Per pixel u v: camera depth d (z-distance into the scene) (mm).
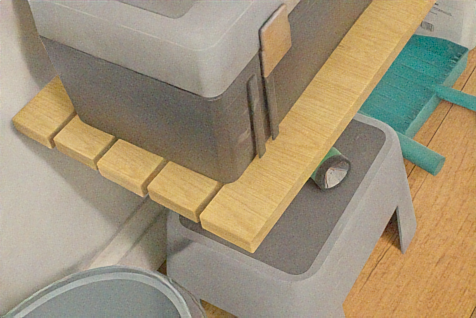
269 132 729
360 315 1102
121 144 757
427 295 1109
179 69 602
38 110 804
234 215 684
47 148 895
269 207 685
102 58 655
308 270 912
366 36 818
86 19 628
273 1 633
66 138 772
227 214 685
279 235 950
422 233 1182
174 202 704
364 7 840
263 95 682
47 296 895
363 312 1105
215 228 686
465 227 1178
